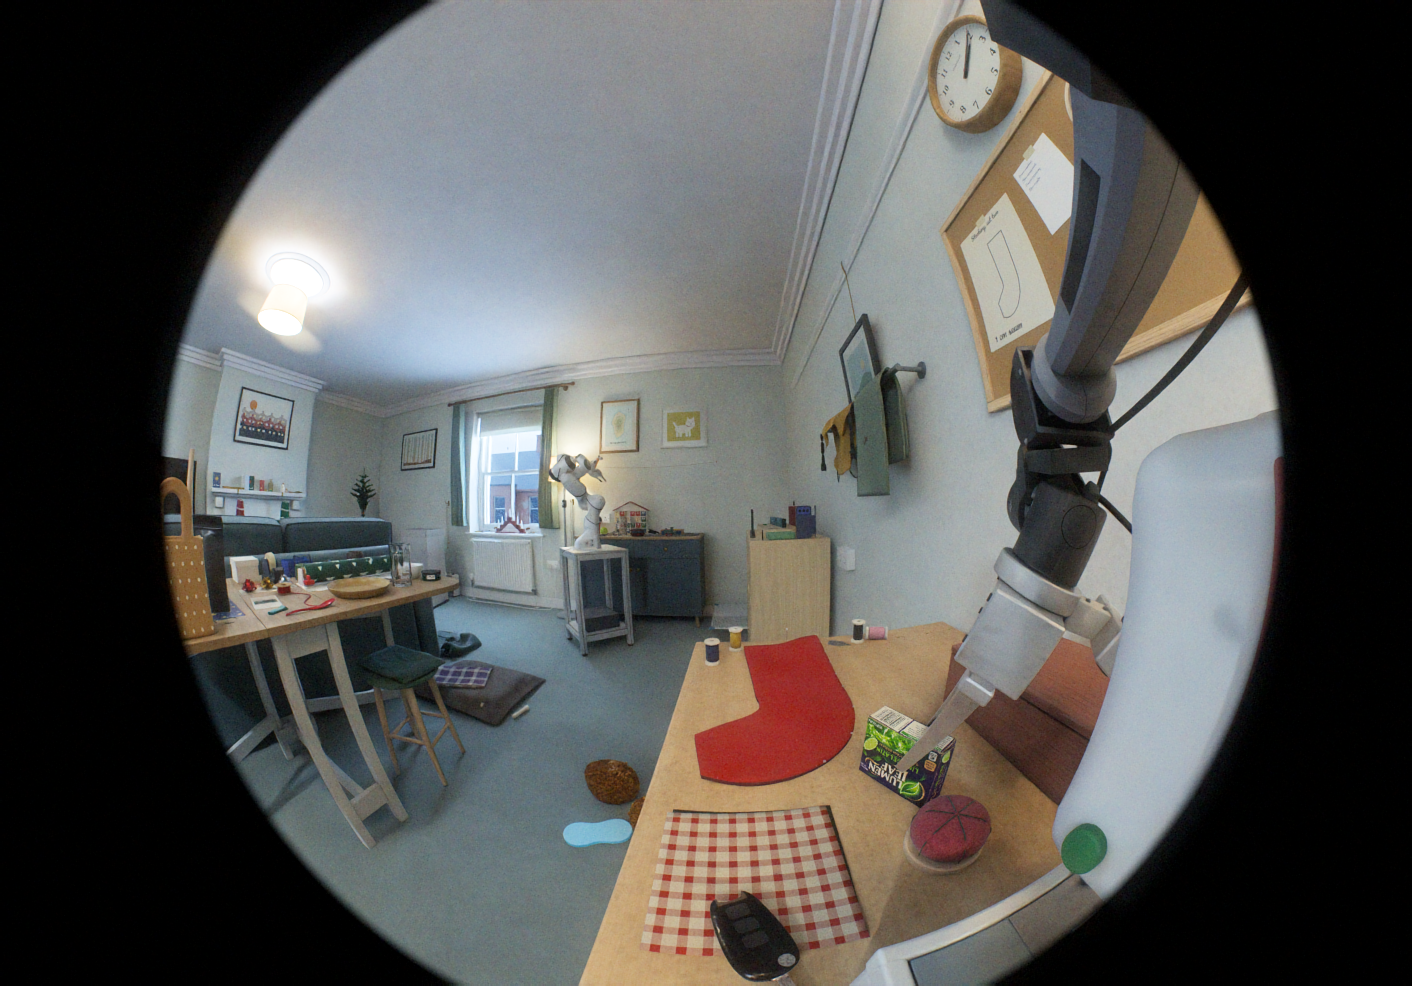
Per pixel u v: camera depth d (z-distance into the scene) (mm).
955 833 118
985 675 149
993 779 178
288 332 830
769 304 2313
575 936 267
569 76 533
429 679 771
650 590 2700
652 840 177
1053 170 180
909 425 828
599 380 3238
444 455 3295
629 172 1083
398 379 2657
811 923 91
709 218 1439
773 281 2021
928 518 745
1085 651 214
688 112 793
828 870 137
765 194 1265
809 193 1199
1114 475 235
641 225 1452
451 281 1525
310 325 1185
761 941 77
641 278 1936
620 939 78
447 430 3312
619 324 2509
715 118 829
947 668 422
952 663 335
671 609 2676
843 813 197
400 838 328
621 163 1023
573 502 3176
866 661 505
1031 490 180
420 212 904
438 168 715
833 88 621
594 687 1641
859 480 934
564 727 1223
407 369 2504
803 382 2224
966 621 557
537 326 2347
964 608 571
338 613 465
